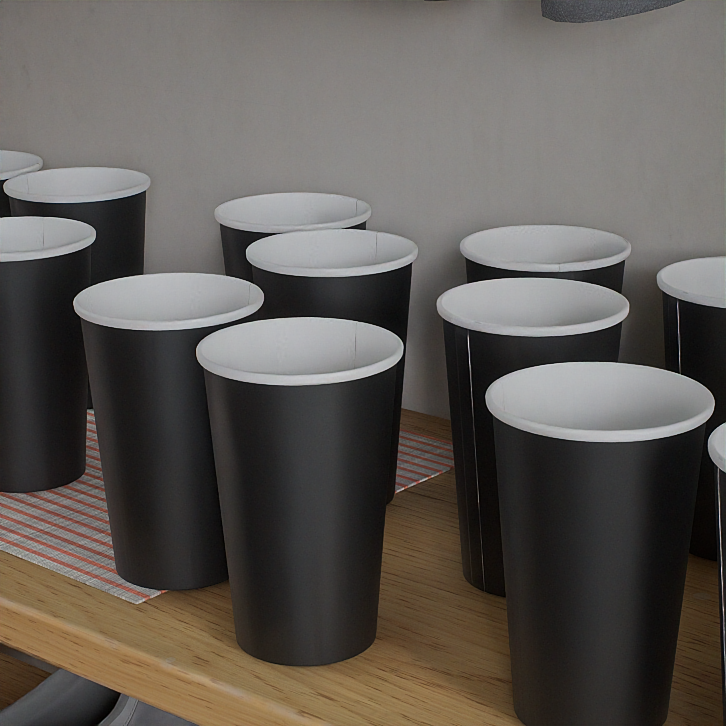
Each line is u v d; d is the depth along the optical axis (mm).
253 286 892
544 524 713
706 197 984
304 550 790
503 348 831
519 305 908
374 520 805
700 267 940
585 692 732
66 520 975
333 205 1092
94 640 846
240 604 817
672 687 789
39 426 1002
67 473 1022
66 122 1295
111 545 942
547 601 725
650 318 1025
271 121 1171
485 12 1047
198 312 919
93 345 858
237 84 1182
